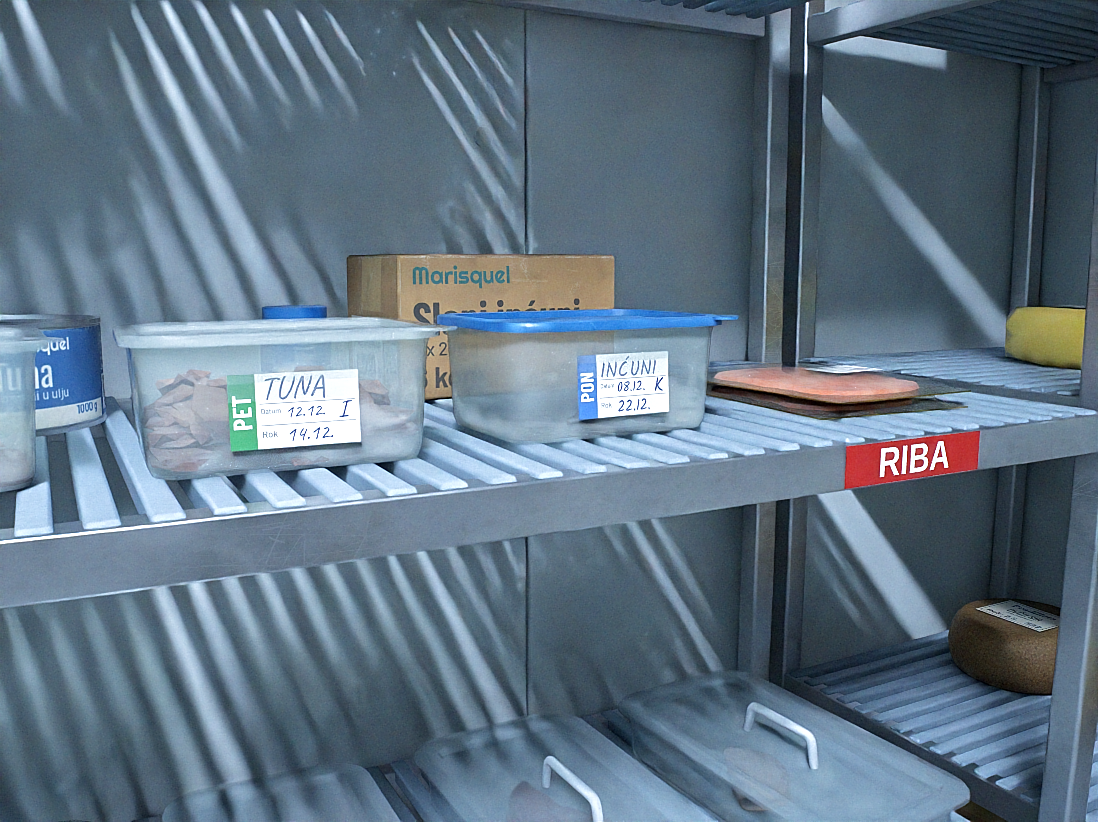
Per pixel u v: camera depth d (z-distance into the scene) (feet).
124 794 3.005
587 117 3.444
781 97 3.620
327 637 3.252
